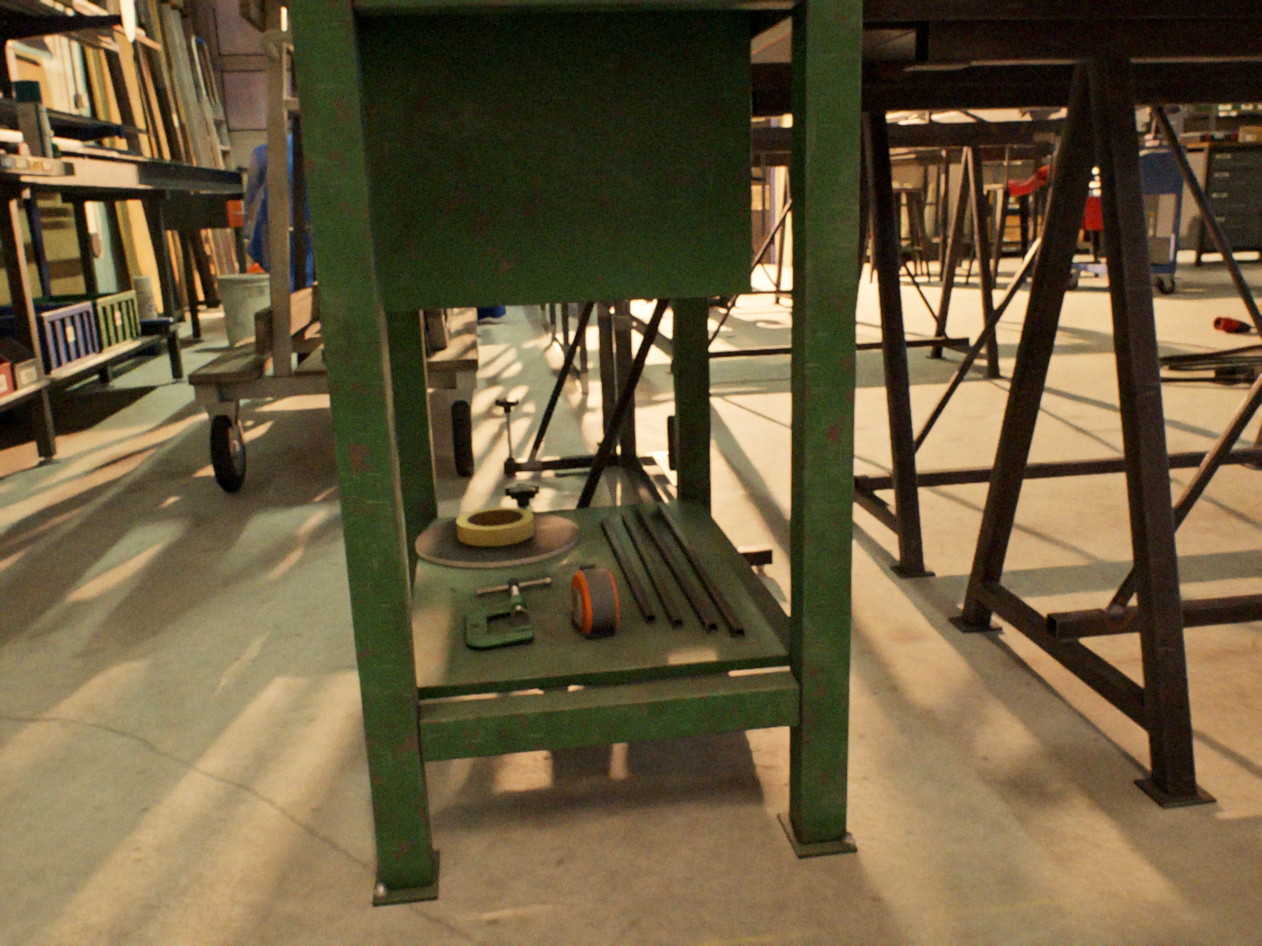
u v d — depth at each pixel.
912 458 1.906
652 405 3.533
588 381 3.766
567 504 2.423
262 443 3.176
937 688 1.469
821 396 1.001
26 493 2.697
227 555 2.151
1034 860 1.086
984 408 3.295
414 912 1.043
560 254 1.124
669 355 1.902
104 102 6.380
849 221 0.964
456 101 1.073
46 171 2.778
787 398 3.568
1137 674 1.487
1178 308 5.651
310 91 0.878
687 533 1.526
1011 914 1.007
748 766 1.287
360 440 0.954
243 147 9.087
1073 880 1.053
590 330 5.604
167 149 7.618
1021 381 1.443
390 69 1.058
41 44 5.645
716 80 1.102
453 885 1.082
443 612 1.265
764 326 5.505
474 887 1.078
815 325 0.983
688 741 1.352
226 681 1.573
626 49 1.083
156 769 1.329
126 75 6.426
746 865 1.097
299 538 2.245
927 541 2.080
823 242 0.966
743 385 3.839
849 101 0.938
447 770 1.303
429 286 1.114
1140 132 10.151
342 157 0.894
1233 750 1.279
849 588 1.053
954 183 10.032
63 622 1.824
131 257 6.548
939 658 1.562
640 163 1.112
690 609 1.246
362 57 1.052
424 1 0.878
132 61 7.028
